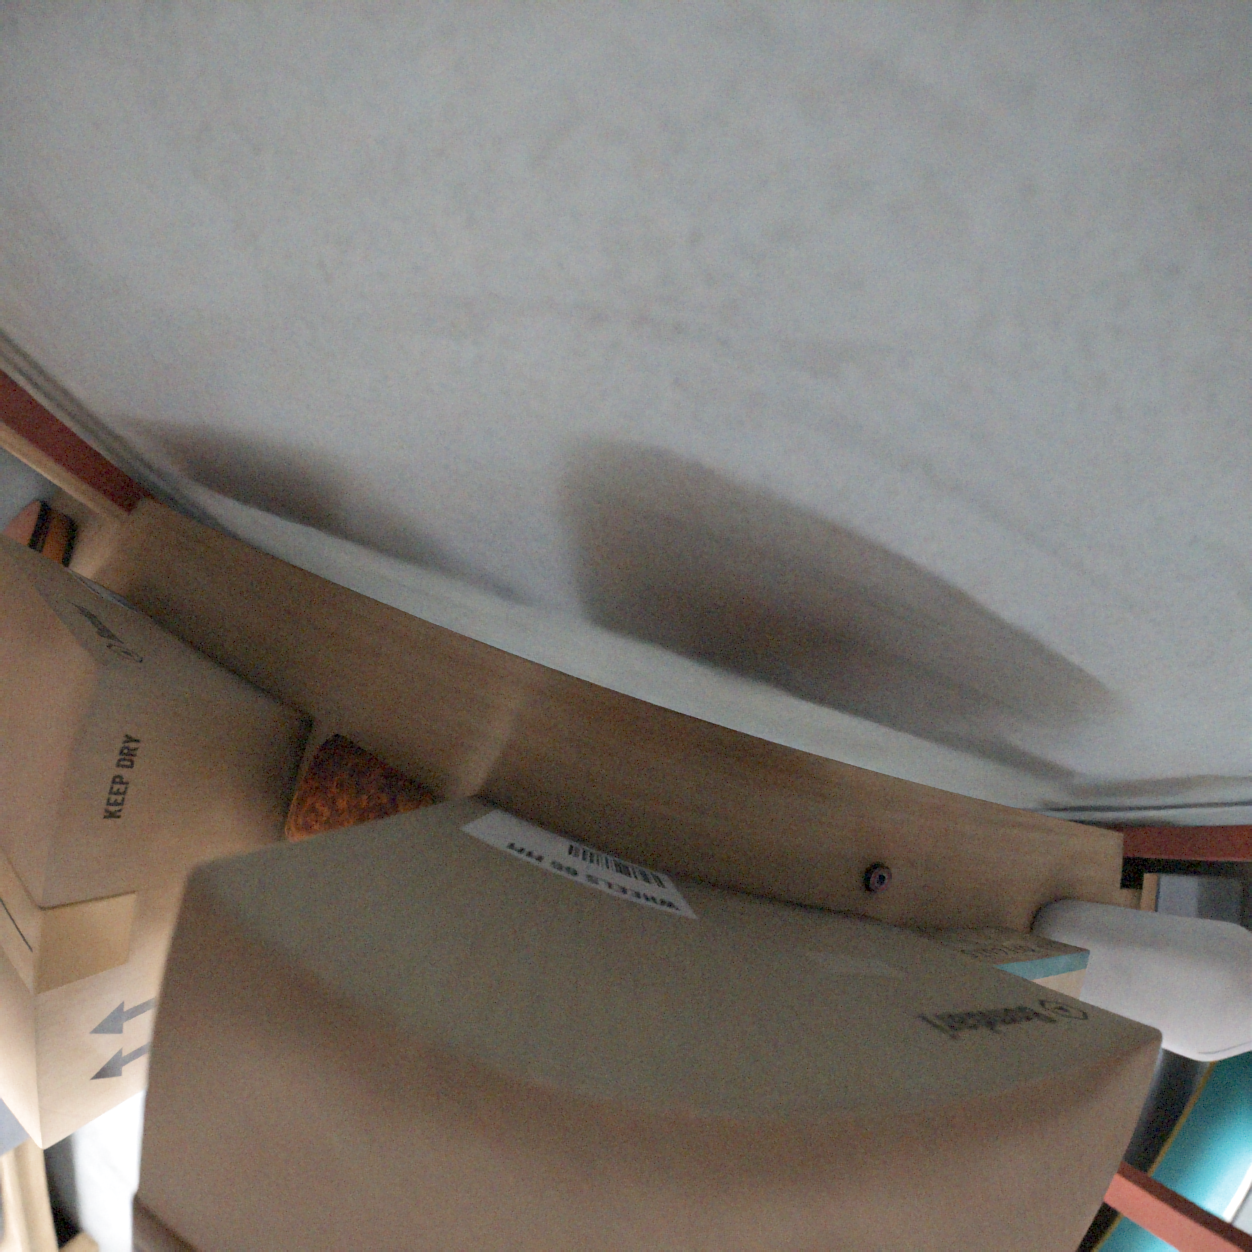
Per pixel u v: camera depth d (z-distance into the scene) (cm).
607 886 14.3
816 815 23.7
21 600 6.7
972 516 8.1
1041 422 5.0
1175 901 18.5
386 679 23.8
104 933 5.8
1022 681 13.7
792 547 12.6
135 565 23.3
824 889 22.0
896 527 9.8
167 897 9.6
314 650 23.7
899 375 6.0
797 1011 6.9
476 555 21.9
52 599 7.7
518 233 5.5
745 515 12.0
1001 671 13.8
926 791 24.9
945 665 15.5
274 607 24.2
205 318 7.5
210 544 25.2
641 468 11.6
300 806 16.8
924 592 11.8
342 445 14.5
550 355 8.4
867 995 8.1
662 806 23.2
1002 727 19.2
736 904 17.6
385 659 24.2
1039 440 5.4
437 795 21.9
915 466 7.7
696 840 22.6
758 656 22.3
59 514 25.3
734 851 22.6
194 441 17.3
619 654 31.1
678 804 23.3
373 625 24.8
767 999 7.4
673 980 7.6
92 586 15.8
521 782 22.8
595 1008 5.6
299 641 23.7
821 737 35.9
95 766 6.9
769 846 22.8
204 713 12.7
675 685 34.4
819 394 7.2
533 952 7.0
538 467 13.0
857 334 5.6
